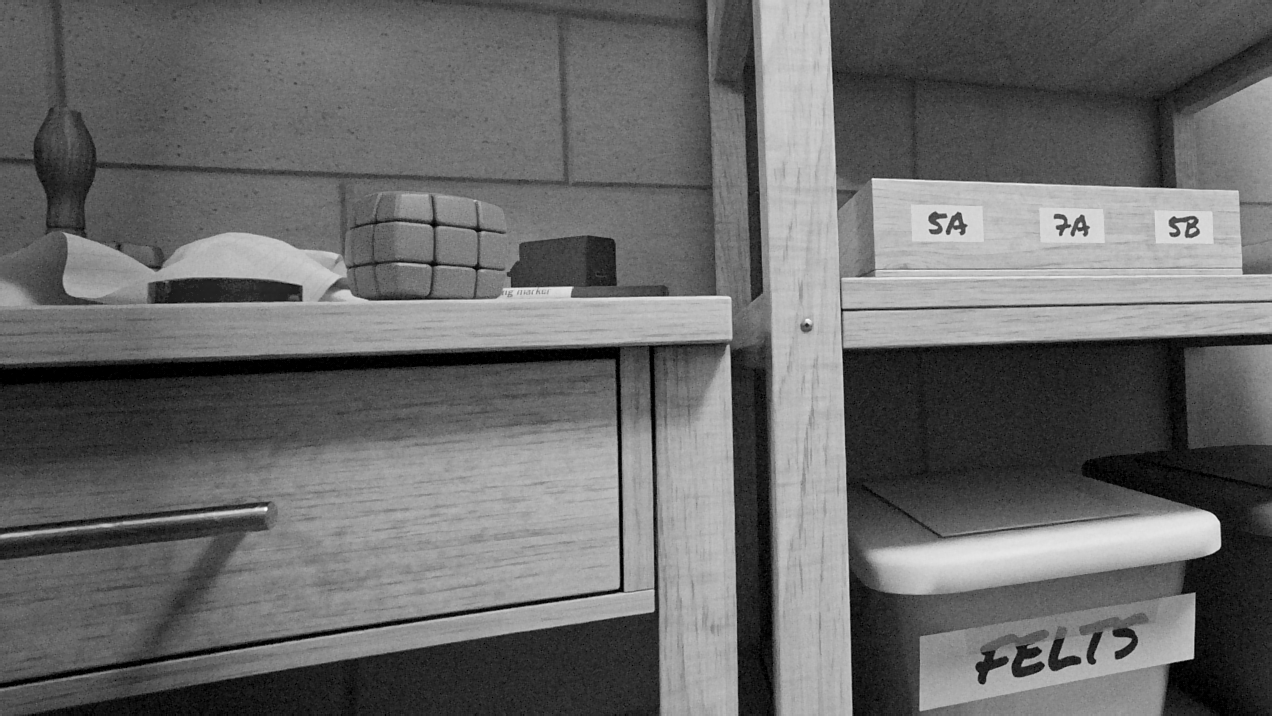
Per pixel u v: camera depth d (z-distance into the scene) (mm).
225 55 916
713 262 1068
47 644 380
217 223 907
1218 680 784
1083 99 1257
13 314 363
